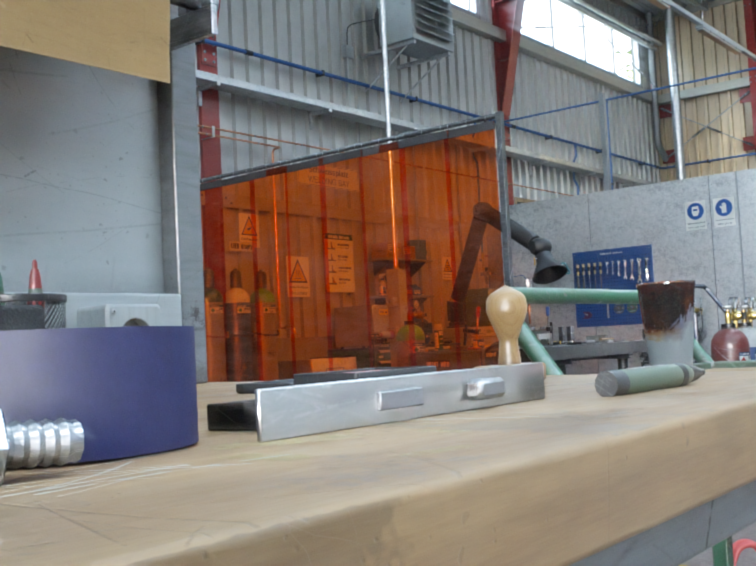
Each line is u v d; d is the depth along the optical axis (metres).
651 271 10.203
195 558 0.194
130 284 1.127
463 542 0.269
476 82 11.651
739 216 9.621
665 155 15.734
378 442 0.368
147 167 1.159
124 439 0.349
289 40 9.115
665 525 0.499
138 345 0.357
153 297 1.111
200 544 0.197
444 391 0.492
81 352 0.342
